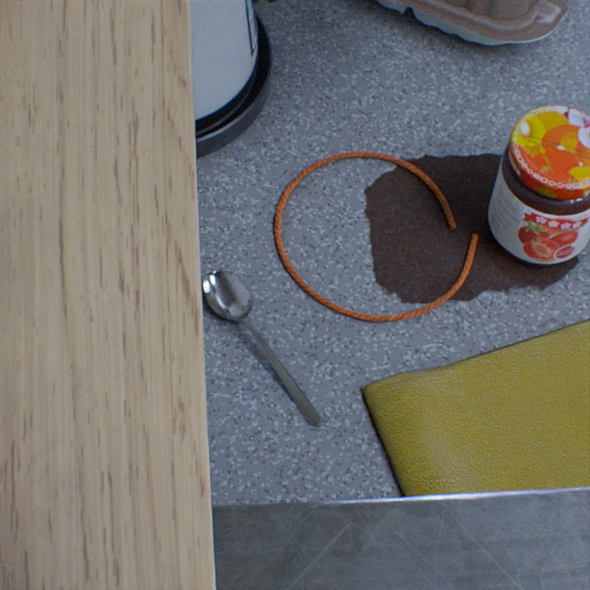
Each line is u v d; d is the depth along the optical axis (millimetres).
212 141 1152
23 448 473
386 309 1103
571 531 706
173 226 518
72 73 550
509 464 1038
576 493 716
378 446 1046
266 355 1078
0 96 543
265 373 1071
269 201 1146
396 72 1216
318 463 1038
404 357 1083
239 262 1117
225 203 1143
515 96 1210
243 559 691
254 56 1161
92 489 467
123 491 467
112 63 553
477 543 701
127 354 492
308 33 1232
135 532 461
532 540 703
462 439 1046
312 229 1135
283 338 1086
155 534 461
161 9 567
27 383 485
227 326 1089
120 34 560
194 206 523
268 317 1094
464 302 1109
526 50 1236
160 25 563
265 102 1190
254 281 1109
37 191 522
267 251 1123
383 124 1188
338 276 1115
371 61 1220
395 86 1208
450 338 1093
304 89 1202
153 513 464
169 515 464
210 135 1146
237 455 1038
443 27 1229
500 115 1199
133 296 503
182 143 536
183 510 465
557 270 1126
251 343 1083
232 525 700
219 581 685
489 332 1097
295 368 1074
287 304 1101
